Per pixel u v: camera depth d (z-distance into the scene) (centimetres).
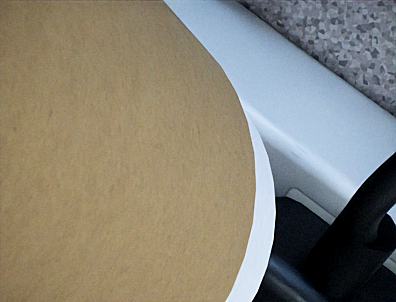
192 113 10.0
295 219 19.5
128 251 9.0
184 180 9.7
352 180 20.0
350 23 21.5
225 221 10.9
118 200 8.5
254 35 21.7
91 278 8.6
